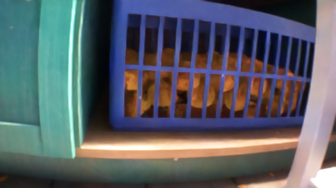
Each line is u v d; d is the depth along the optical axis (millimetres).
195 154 407
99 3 509
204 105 466
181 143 422
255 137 471
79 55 331
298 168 232
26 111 315
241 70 575
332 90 200
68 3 290
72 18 299
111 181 440
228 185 466
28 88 309
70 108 329
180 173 467
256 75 474
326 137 213
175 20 800
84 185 419
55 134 328
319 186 206
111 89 428
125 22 396
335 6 180
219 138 457
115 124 440
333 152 577
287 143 451
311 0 600
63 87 316
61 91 316
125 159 435
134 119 443
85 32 366
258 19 445
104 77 854
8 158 383
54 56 303
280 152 515
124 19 395
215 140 446
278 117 515
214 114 532
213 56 680
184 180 474
